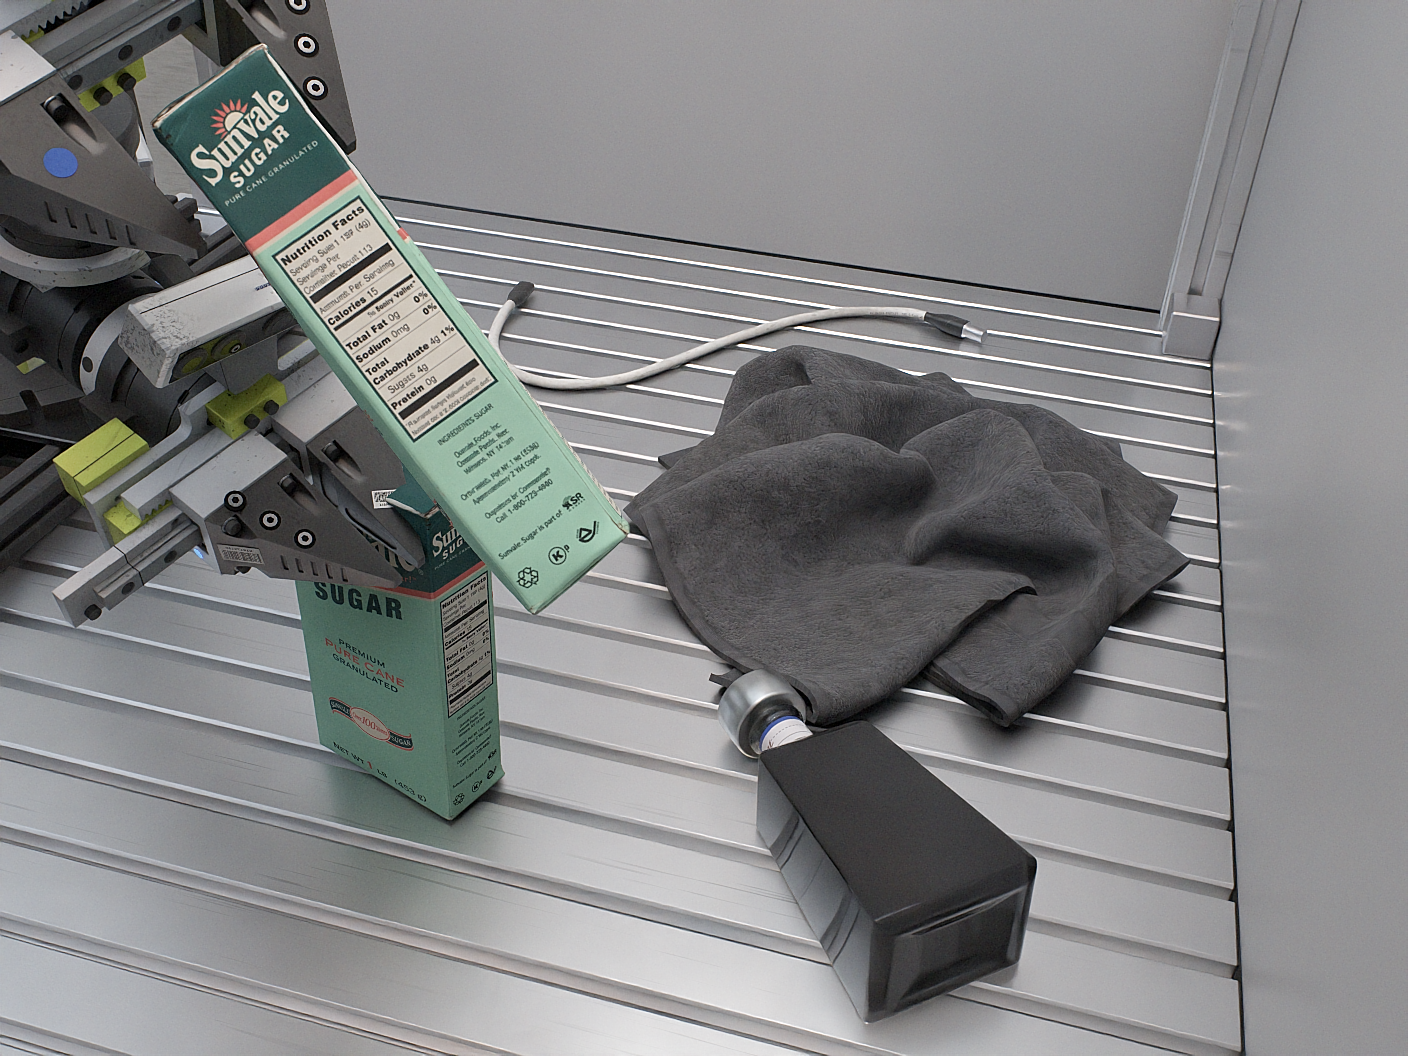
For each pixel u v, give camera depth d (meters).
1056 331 1.111
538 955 0.598
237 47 0.472
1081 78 1.067
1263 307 0.882
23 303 0.595
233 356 0.551
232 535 0.546
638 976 0.591
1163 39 1.037
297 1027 0.565
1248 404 0.869
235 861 0.634
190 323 0.517
